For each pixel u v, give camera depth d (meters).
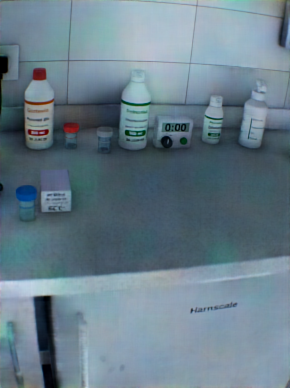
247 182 0.893
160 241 0.687
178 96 1.095
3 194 0.766
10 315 0.616
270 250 0.690
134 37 0.989
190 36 1.019
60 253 0.637
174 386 0.838
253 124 1.024
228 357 0.831
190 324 0.745
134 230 0.707
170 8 0.971
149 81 1.056
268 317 0.796
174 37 1.011
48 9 0.903
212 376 0.854
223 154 1.006
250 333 0.807
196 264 0.644
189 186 0.854
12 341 0.598
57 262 0.618
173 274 0.634
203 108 1.119
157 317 0.714
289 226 0.758
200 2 0.978
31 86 0.881
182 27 1.002
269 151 1.054
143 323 0.714
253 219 0.769
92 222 0.716
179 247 0.678
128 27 0.972
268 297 0.764
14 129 1.021
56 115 1.031
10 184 0.799
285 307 0.795
